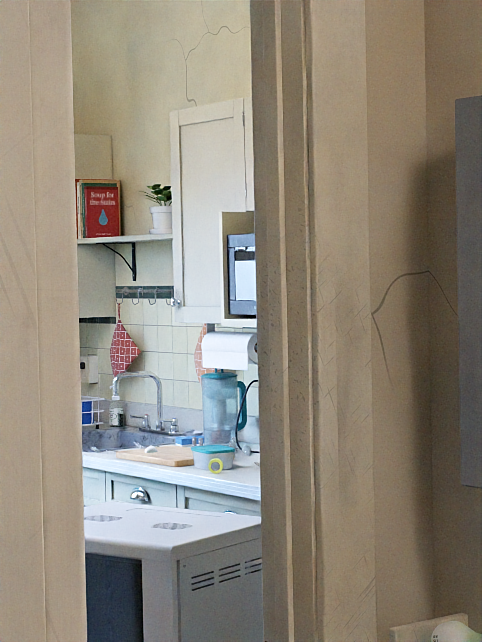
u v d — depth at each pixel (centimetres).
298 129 220.3
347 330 222.5
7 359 43.4
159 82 593.9
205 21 566.0
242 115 496.1
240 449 525.3
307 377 220.9
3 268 43.3
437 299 233.0
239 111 498.0
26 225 43.7
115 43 620.2
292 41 220.7
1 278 43.3
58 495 45.0
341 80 221.1
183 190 528.8
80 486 45.5
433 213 232.9
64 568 45.2
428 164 233.4
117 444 602.5
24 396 43.8
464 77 226.2
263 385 230.0
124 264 621.3
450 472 232.1
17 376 43.6
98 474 523.5
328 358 220.5
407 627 222.8
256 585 383.9
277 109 222.6
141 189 608.1
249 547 381.4
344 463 222.6
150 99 599.8
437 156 231.7
